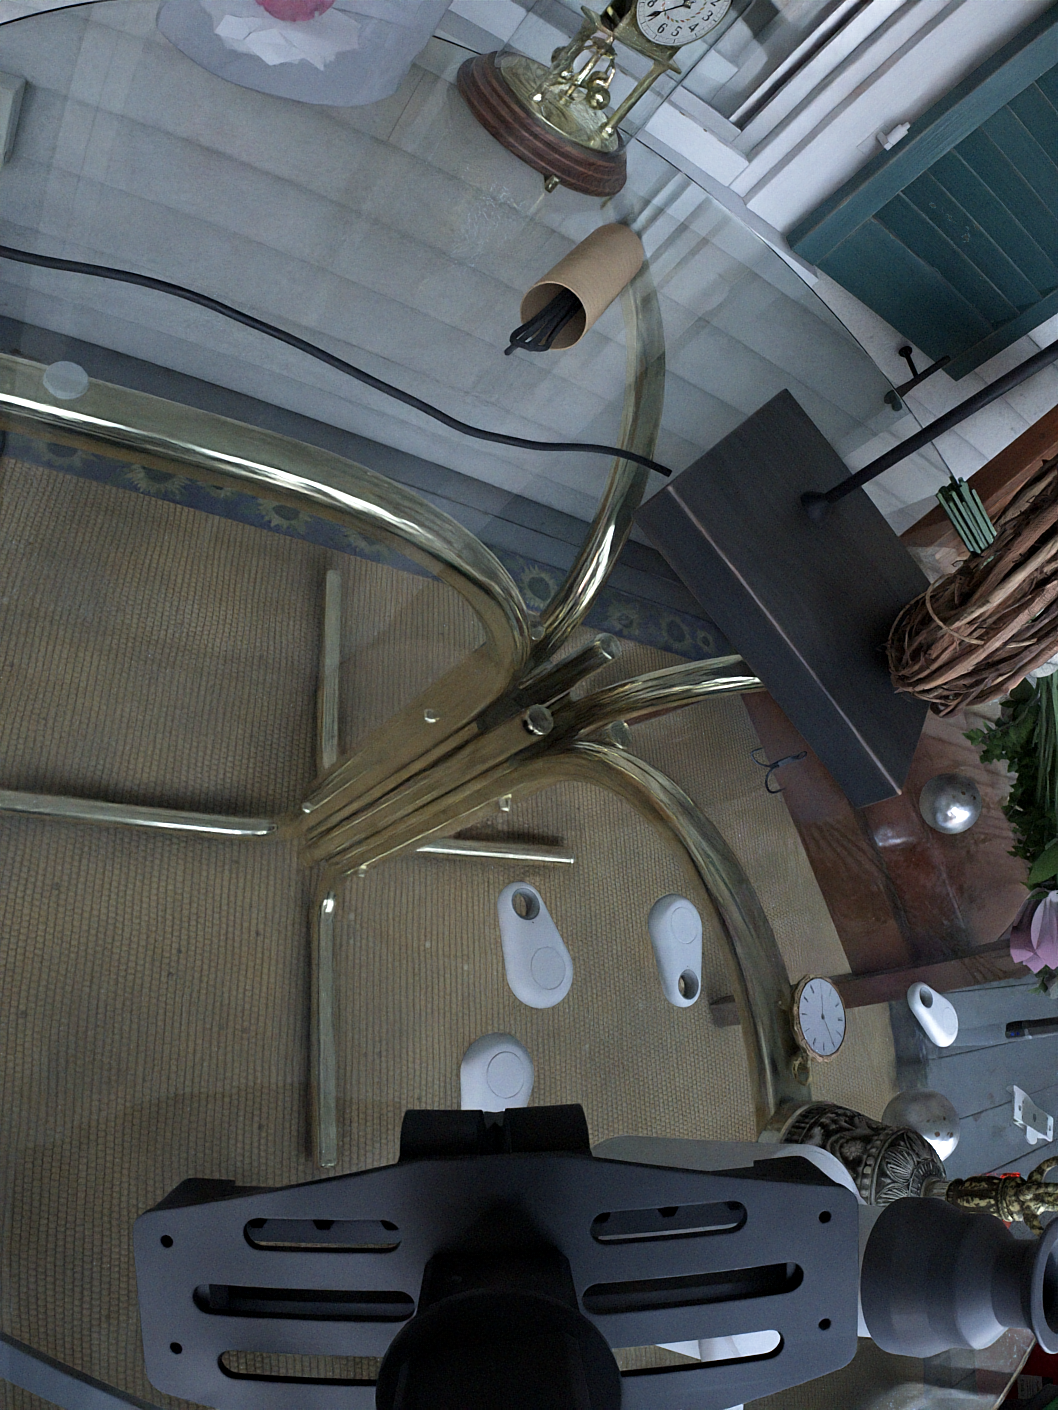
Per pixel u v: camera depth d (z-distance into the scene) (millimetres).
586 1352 109
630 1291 154
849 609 506
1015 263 989
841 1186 146
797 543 499
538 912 317
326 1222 158
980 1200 272
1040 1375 1219
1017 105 760
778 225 981
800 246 964
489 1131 206
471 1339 109
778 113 862
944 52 734
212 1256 141
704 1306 140
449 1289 127
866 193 884
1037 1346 1255
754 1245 143
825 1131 332
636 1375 136
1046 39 661
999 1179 276
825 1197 145
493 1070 279
